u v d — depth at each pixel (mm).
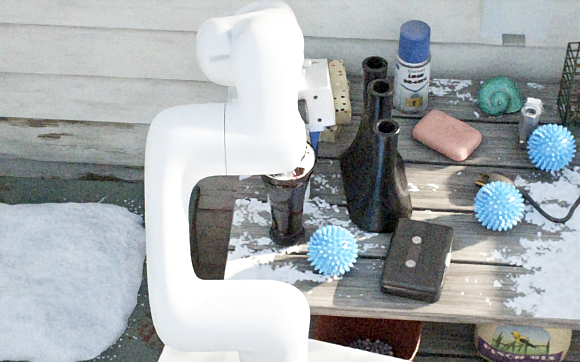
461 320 1758
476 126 1983
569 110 1999
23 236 2063
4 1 2038
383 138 1724
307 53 2066
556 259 1807
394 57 2057
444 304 1759
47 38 2089
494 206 1796
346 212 1871
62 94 2178
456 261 1813
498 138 1965
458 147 1918
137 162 2279
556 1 1954
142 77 2126
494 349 2319
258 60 1410
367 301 1764
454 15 1984
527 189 1896
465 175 1916
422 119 1959
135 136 2239
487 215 1810
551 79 2060
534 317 1743
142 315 1994
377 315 1765
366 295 1771
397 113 2004
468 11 1977
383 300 1765
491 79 1988
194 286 1462
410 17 1994
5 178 2189
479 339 2343
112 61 2109
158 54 2092
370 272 1798
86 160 2286
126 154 2269
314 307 1764
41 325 1941
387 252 1783
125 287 2013
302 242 1835
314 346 1750
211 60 1538
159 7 2021
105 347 1951
